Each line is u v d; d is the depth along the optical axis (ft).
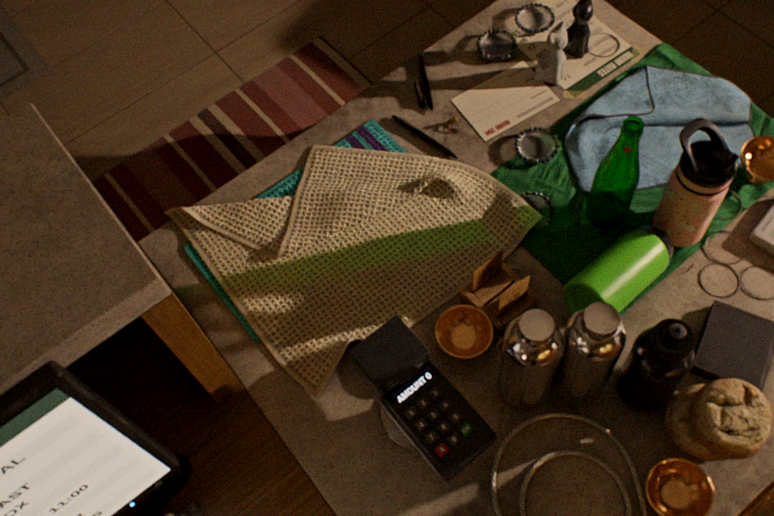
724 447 2.932
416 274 3.766
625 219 3.814
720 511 3.144
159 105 7.739
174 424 3.517
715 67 7.370
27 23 8.468
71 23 8.407
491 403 3.436
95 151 7.523
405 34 7.923
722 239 3.729
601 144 4.035
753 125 4.011
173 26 8.253
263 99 7.644
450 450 3.084
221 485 3.367
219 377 3.374
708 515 3.141
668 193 3.485
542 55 4.200
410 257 3.815
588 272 3.372
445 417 3.150
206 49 8.052
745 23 7.597
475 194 3.955
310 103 7.568
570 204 3.888
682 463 3.121
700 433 2.974
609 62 4.307
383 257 3.824
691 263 3.683
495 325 3.501
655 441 3.300
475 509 3.228
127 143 7.538
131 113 7.718
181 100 7.747
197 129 7.527
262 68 7.863
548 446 3.326
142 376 3.644
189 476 3.391
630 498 3.198
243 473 3.383
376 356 3.204
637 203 3.858
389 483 3.308
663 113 4.052
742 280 3.610
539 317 2.860
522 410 3.410
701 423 2.966
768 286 3.594
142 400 3.587
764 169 3.818
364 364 3.192
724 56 7.425
